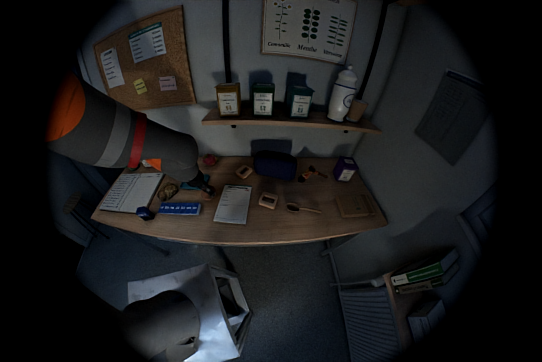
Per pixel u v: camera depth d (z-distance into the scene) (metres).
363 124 0.614
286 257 1.150
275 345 0.583
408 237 0.440
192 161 0.348
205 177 0.707
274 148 0.851
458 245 0.204
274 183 0.717
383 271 0.535
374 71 0.524
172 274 0.391
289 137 0.800
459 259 0.182
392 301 0.291
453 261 0.179
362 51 0.462
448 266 0.175
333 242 1.136
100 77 0.363
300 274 1.035
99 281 0.550
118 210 0.462
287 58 0.501
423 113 0.382
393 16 0.310
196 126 0.696
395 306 0.268
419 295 0.266
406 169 0.494
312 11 0.353
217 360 0.190
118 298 0.540
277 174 0.689
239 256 1.126
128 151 0.178
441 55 0.224
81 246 0.682
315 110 0.685
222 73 0.524
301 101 0.507
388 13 0.307
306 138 0.812
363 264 0.708
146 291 0.308
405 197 0.492
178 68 0.463
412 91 0.415
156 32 0.328
